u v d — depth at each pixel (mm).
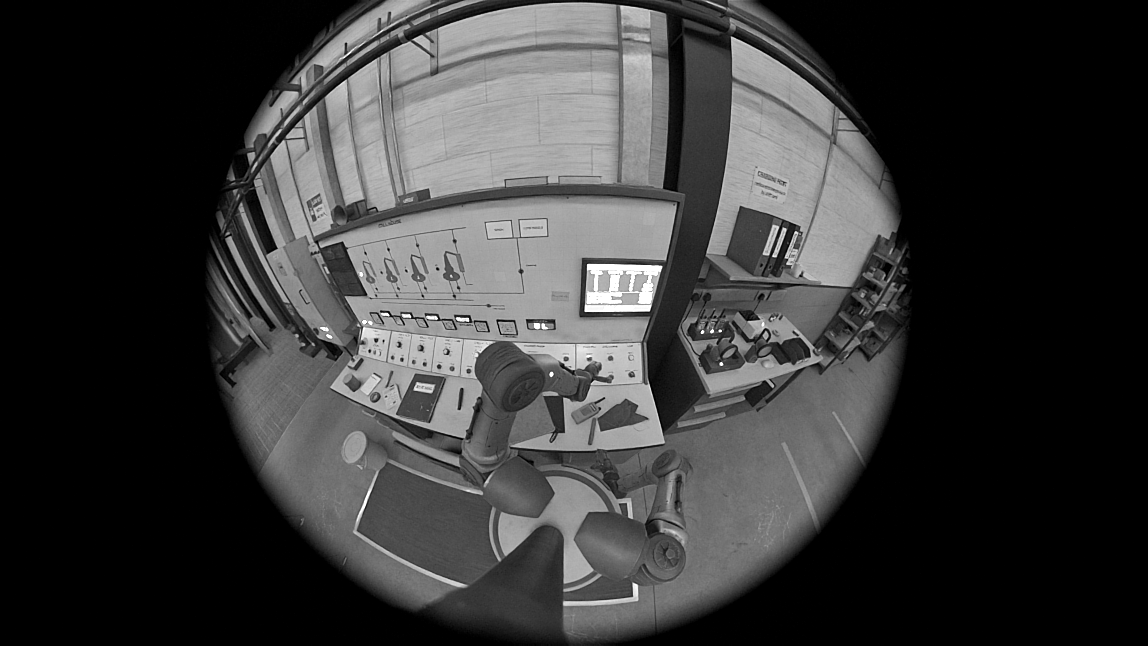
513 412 271
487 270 784
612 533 170
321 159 557
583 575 126
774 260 641
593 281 766
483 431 254
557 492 239
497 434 261
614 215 640
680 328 1101
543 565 58
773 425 1012
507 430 276
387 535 501
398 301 910
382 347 1022
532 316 910
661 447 1160
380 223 661
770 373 715
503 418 259
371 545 395
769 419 1073
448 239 710
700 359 874
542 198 621
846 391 854
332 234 649
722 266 784
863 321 708
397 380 893
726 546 430
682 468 314
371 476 815
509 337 998
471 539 644
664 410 1166
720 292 1006
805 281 668
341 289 869
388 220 655
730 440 1056
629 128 589
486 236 702
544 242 710
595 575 128
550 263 756
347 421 1129
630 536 163
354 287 853
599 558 140
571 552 151
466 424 742
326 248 703
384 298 905
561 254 734
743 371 772
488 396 248
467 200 601
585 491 244
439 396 849
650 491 901
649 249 701
